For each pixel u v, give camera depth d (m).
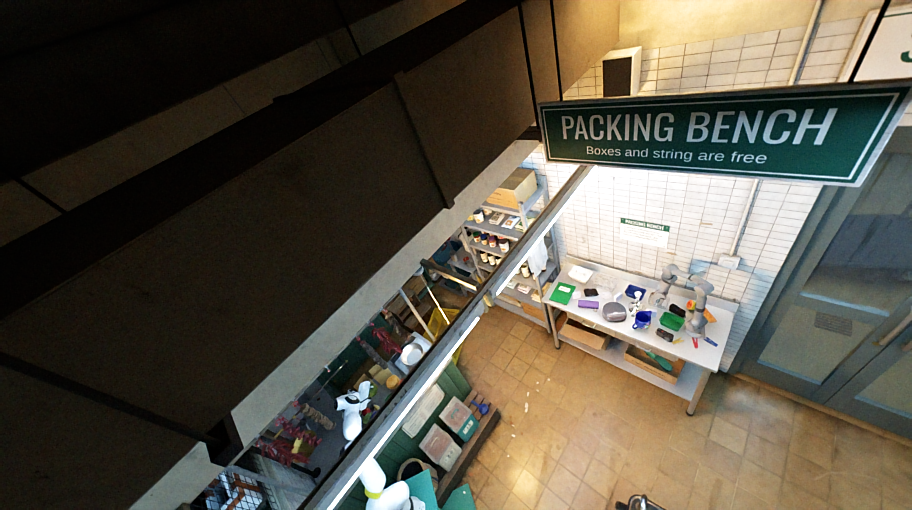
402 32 2.373
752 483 2.096
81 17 0.773
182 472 1.052
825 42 1.140
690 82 1.467
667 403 2.571
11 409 0.418
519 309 3.601
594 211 2.342
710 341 2.025
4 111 0.823
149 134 2.308
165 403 0.541
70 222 0.761
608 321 2.355
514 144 1.933
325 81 1.150
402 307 3.807
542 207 2.673
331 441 2.428
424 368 1.169
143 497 0.989
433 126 0.807
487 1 1.303
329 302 0.720
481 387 3.188
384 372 2.598
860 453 2.034
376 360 1.936
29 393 0.425
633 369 2.640
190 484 1.080
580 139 0.978
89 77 0.908
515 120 1.051
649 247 2.241
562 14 1.089
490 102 0.939
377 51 1.324
